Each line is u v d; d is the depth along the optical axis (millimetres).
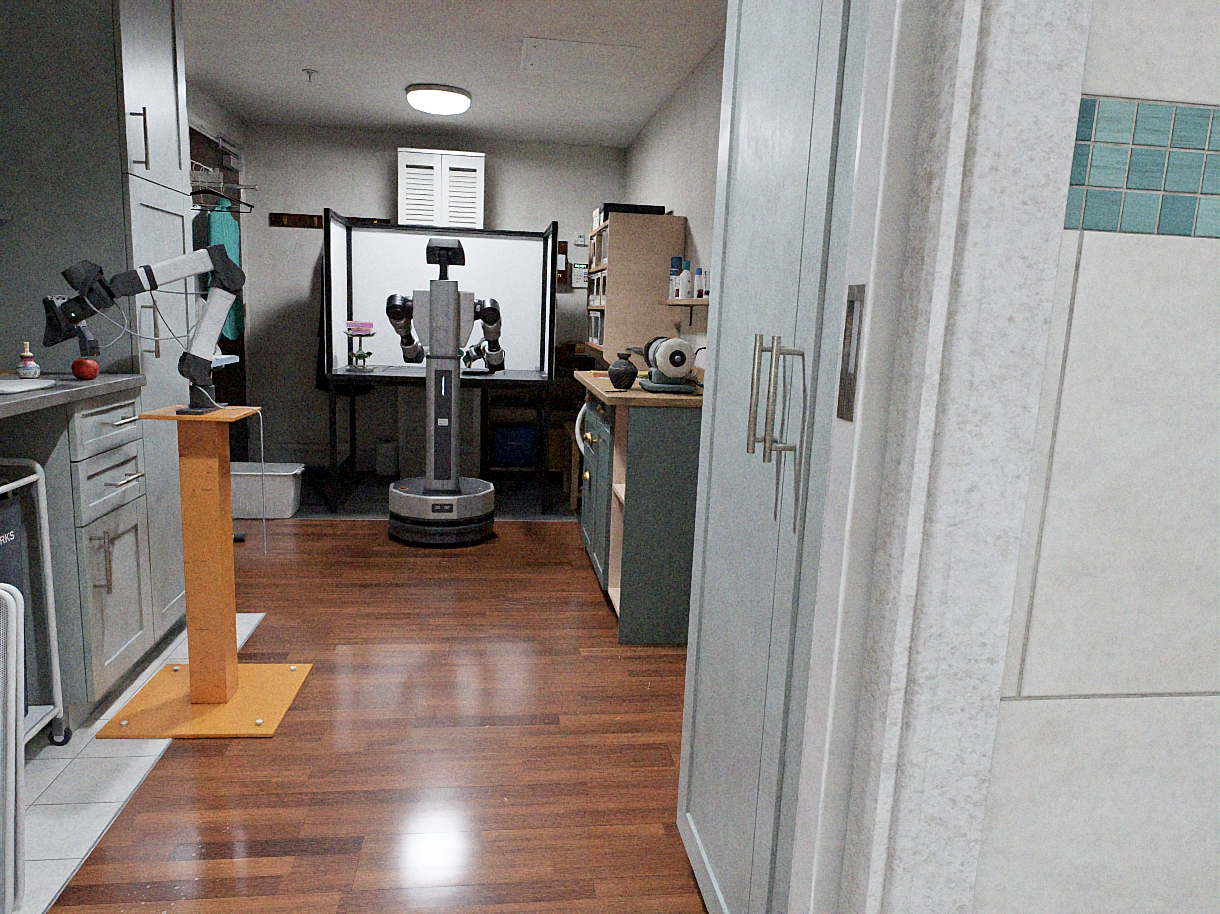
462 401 5483
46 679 2171
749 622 1337
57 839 1788
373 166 5494
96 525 2190
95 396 2129
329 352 4465
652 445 2859
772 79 1272
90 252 2367
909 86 520
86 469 2129
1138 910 600
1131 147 497
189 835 1821
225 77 4281
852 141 984
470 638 2967
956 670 532
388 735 2278
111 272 2384
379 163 5495
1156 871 595
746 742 1315
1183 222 509
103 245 2369
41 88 2278
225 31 3536
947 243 491
